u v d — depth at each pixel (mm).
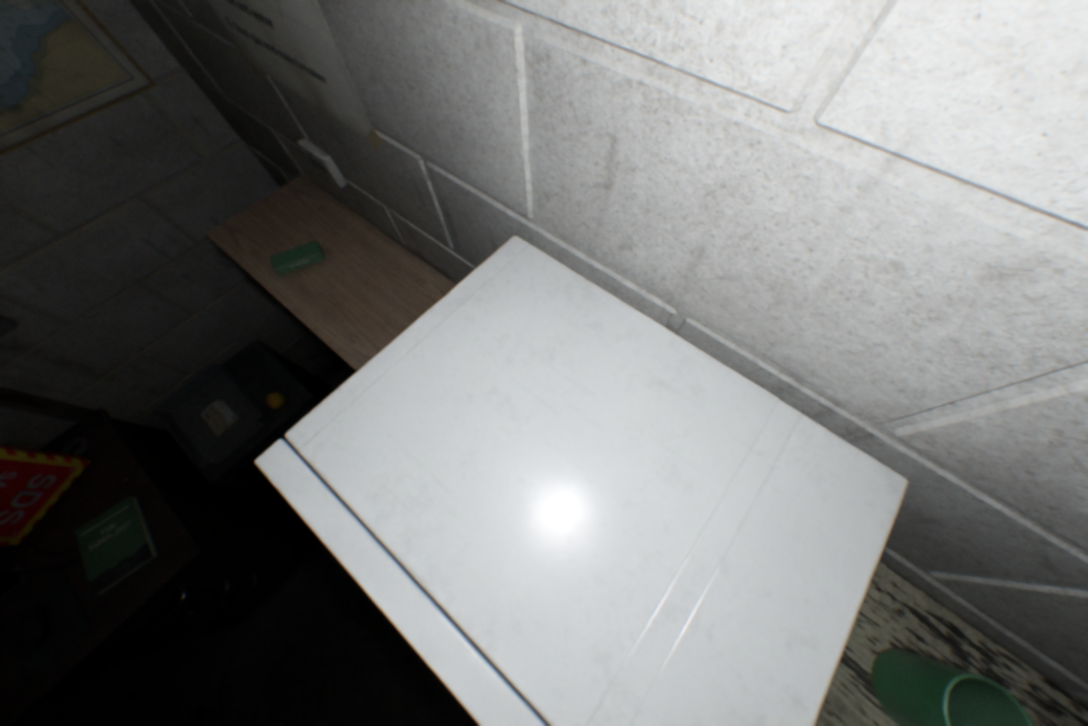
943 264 210
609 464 328
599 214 363
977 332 225
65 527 1115
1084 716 424
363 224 889
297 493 322
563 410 351
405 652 1551
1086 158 151
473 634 275
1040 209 170
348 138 618
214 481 1334
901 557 468
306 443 339
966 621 465
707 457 330
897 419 315
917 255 215
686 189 281
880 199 207
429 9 312
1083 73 137
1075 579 313
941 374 258
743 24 189
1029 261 186
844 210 223
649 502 314
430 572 293
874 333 268
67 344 1124
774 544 299
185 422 1426
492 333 389
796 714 253
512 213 465
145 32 895
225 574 1275
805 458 329
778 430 340
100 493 1157
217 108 1059
